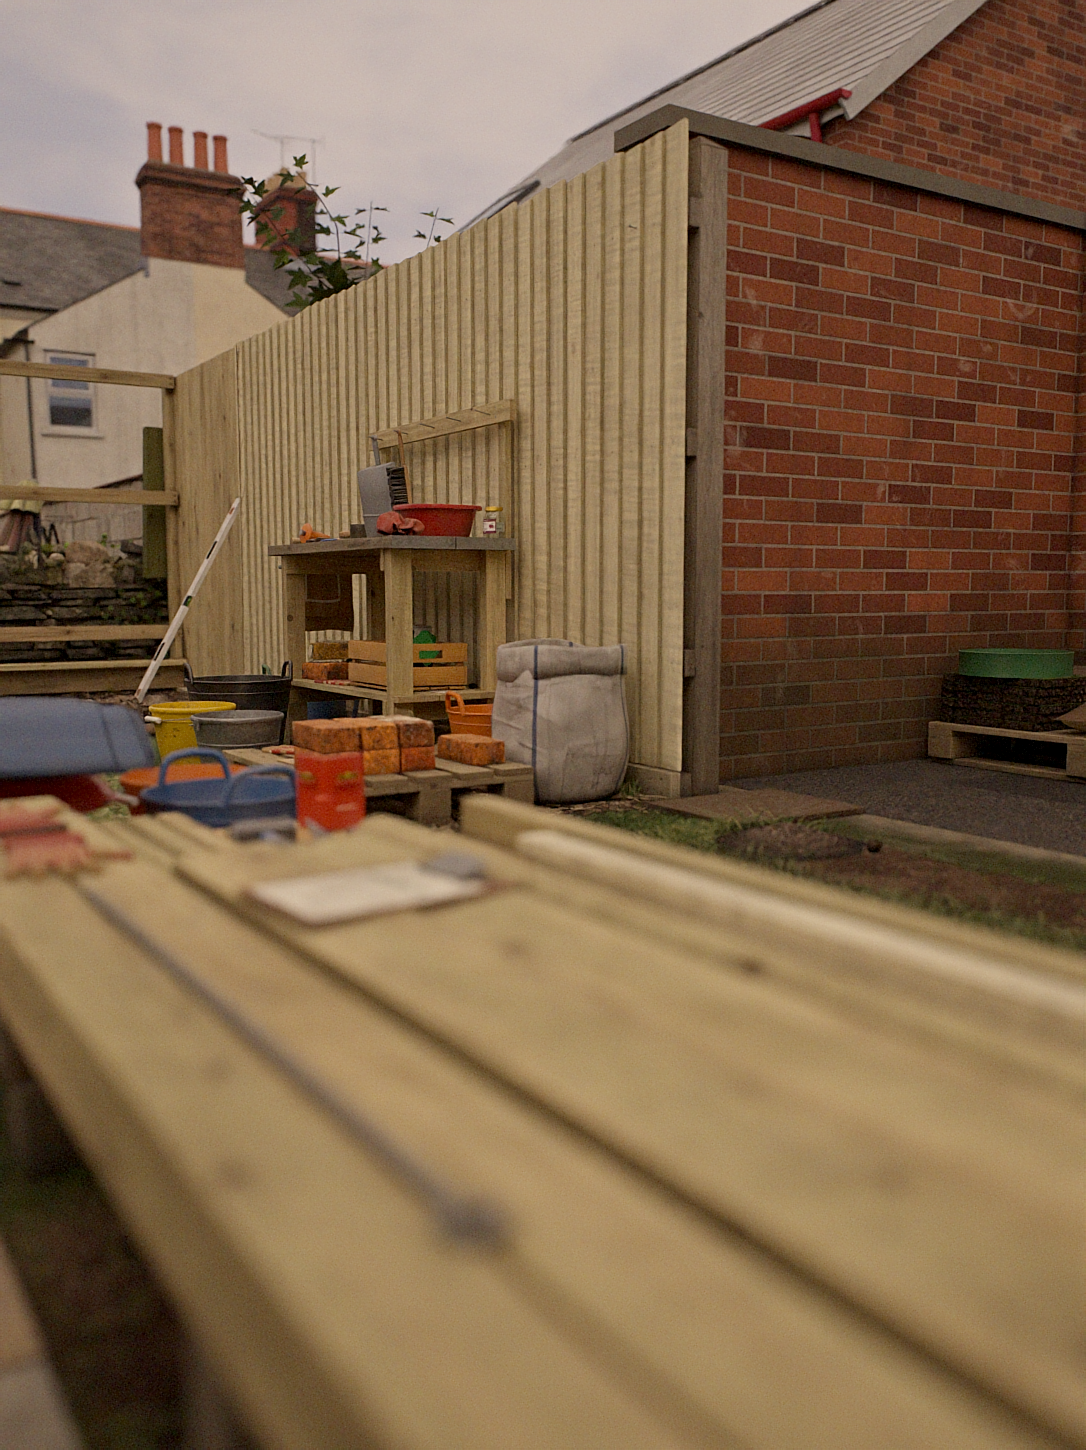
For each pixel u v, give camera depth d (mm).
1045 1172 702
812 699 4179
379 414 5096
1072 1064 851
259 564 6355
